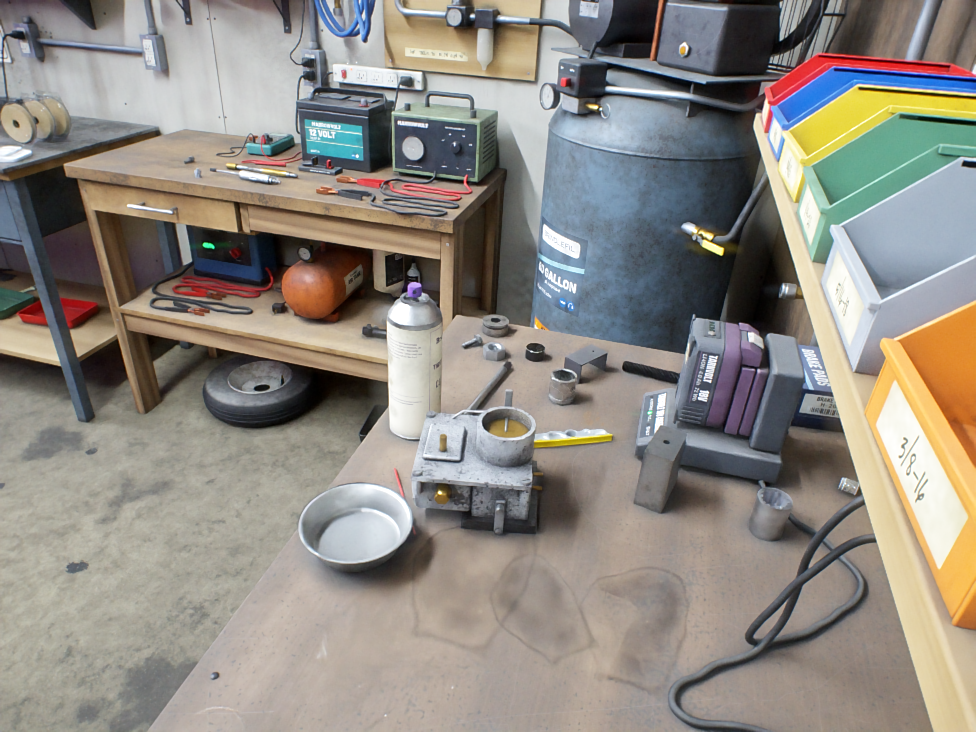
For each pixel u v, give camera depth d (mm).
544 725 538
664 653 601
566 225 1611
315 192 1858
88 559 1861
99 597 1755
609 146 1458
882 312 281
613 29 1535
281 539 1958
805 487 807
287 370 2570
